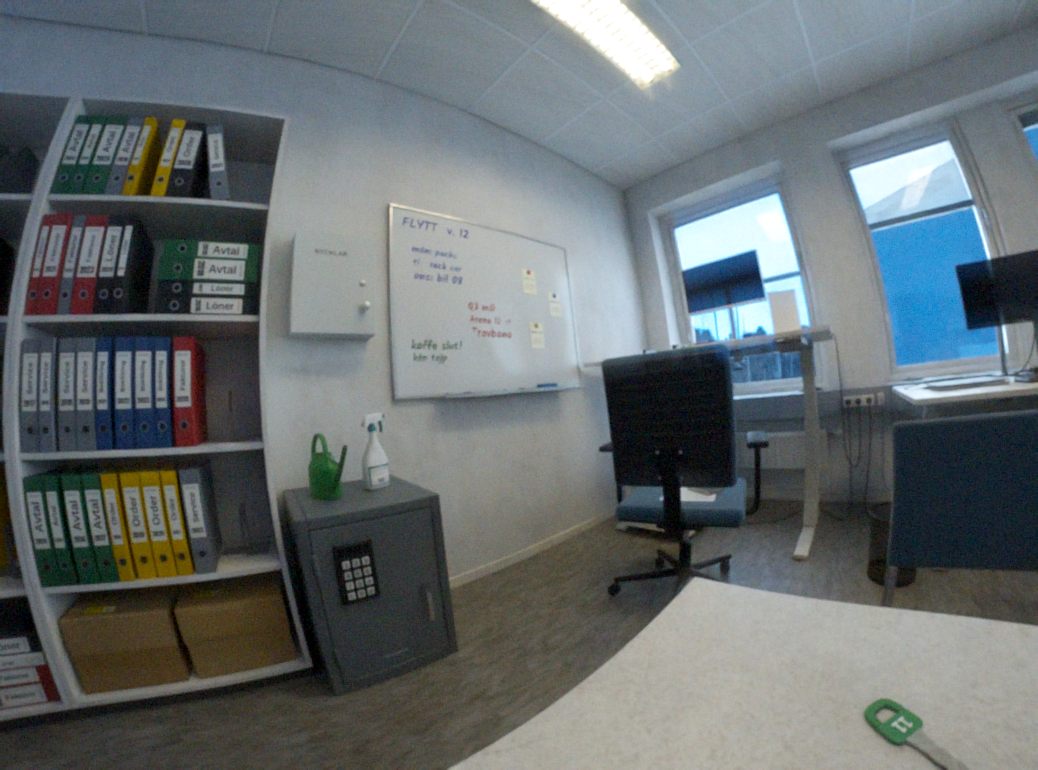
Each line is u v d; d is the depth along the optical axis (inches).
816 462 56.11
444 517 62.23
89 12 22.94
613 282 103.88
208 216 35.88
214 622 28.86
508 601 54.99
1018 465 7.17
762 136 75.19
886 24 30.94
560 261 88.77
